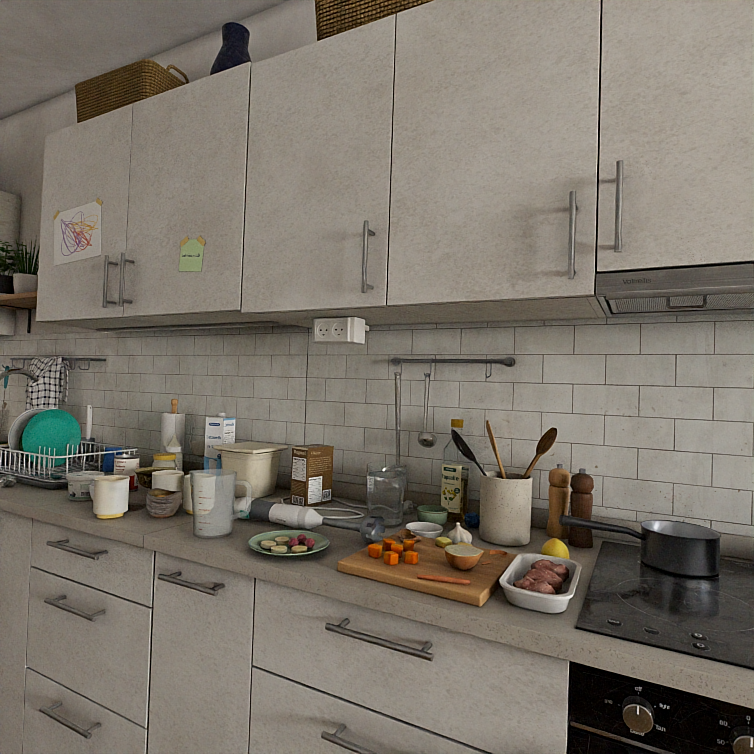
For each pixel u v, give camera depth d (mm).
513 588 817
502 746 790
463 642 825
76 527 1265
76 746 1284
